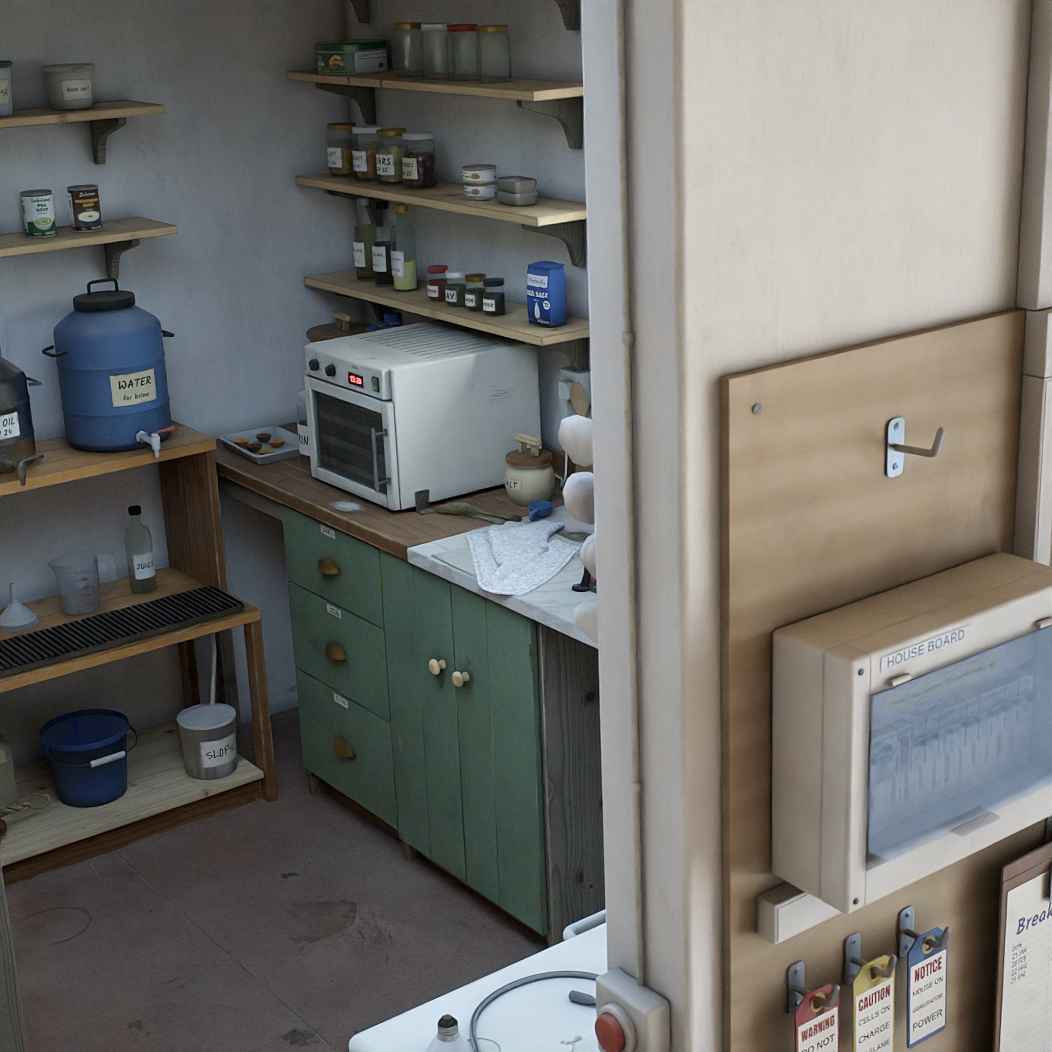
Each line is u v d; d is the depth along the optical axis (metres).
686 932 1.552
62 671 4.319
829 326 1.480
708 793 1.523
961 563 1.644
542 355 4.528
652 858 1.566
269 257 4.963
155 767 4.805
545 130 4.316
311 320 5.092
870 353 1.501
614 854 1.613
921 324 1.550
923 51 1.472
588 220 1.442
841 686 1.447
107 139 4.599
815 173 1.429
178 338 4.851
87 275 4.651
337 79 4.632
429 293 4.598
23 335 4.583
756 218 1.401
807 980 1.648
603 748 1.590
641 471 1.458
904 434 1.552
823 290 1.466
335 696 4.534
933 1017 1.731
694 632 1.467
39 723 4.864
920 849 1.547
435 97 4.661
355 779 4.547
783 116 1.393
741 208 1.389
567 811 3.909
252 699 4.715
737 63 1.352
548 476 4.287
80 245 4.391
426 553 4.002
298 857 4.490
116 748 4.580
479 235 4.637
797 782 1.517
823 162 1.432
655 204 1.371
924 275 1.538
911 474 1.571
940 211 1.531
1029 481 1.653
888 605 1.545
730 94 1.355
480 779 4.036
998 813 1.607
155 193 4.713
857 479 1.528
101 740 4.732
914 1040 1.719
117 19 4.543
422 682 4.153
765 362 1.444
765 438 1.448
